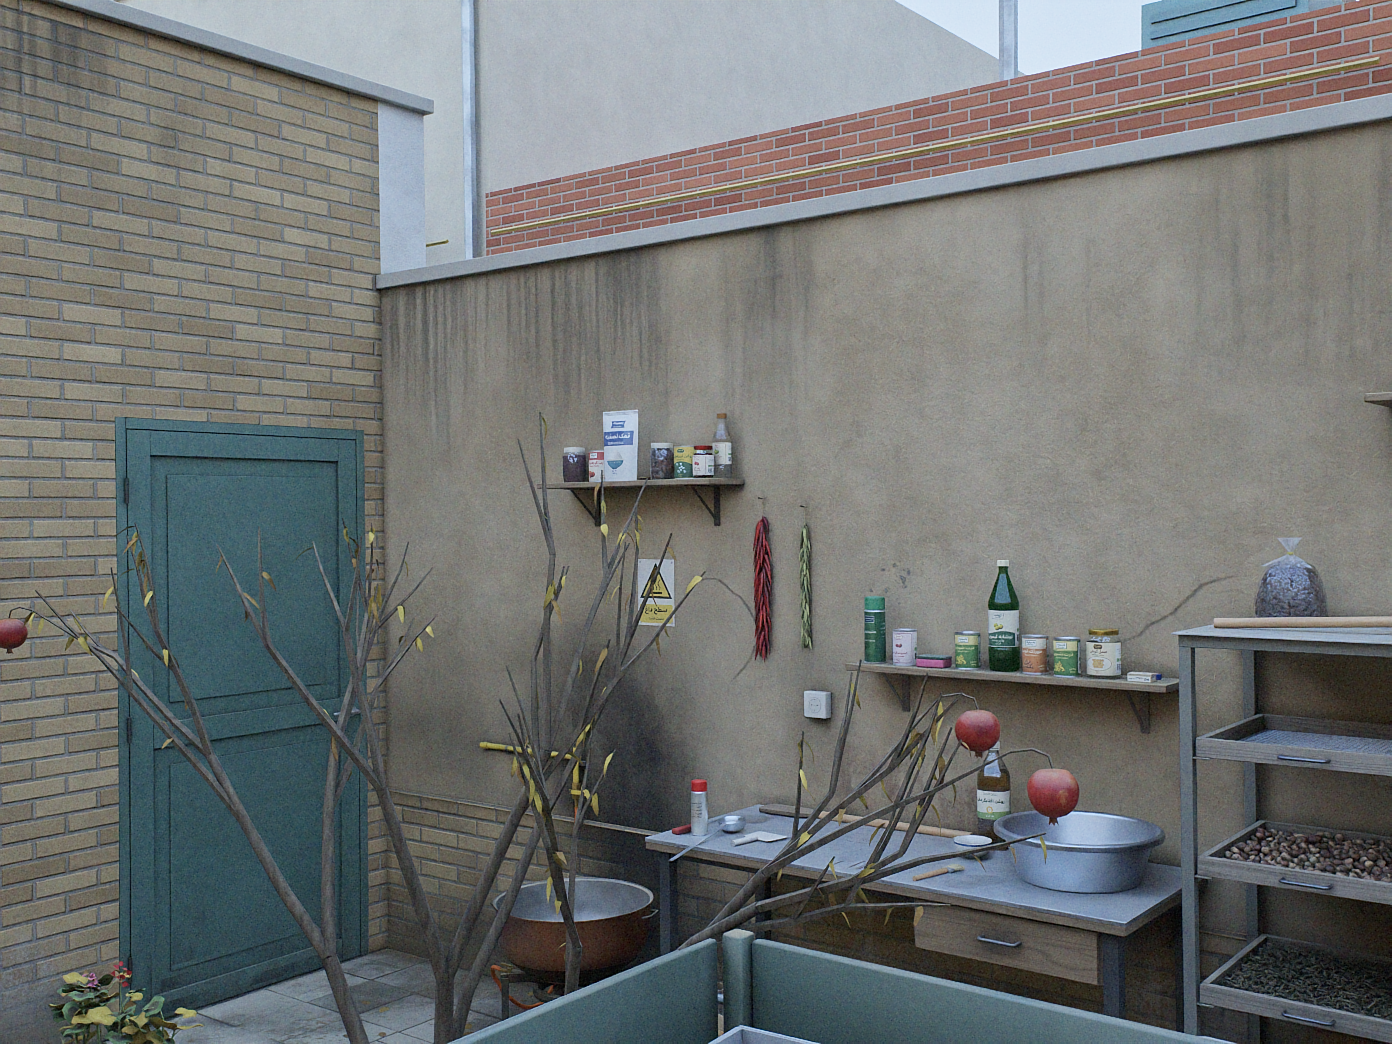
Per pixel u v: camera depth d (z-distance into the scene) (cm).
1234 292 378.2
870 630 432.6
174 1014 518.4
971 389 425.9
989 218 421.8
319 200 570.2
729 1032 239.5
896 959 444.4
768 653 473.4
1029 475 414.7
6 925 470.4
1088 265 403.0
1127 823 386.8
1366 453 358.7
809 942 464.5
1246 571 377.0
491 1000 530.3
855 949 453.6
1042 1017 219.9
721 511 484.9
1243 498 377.3
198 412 526.3
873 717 448.4
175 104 520.1
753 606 477.0
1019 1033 222.3
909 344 438.9
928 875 377.2
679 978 246.3
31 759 476.7
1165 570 390.3
